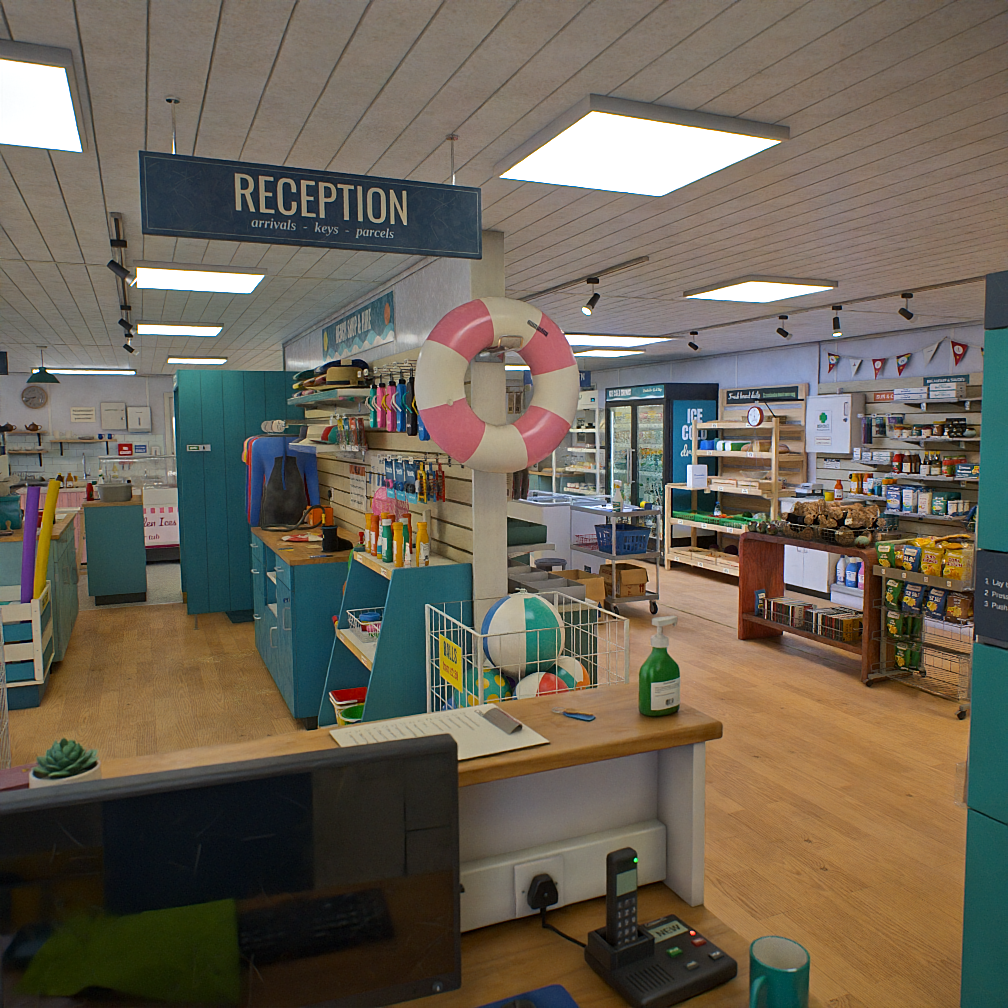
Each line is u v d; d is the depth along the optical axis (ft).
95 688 16.860
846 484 25.378
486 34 5.543
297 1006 3.436
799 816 11.076
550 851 4.636
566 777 4.751
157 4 5.113
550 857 4.625
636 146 7.442
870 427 24.216
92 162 8.111
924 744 13.518
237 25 5.388
